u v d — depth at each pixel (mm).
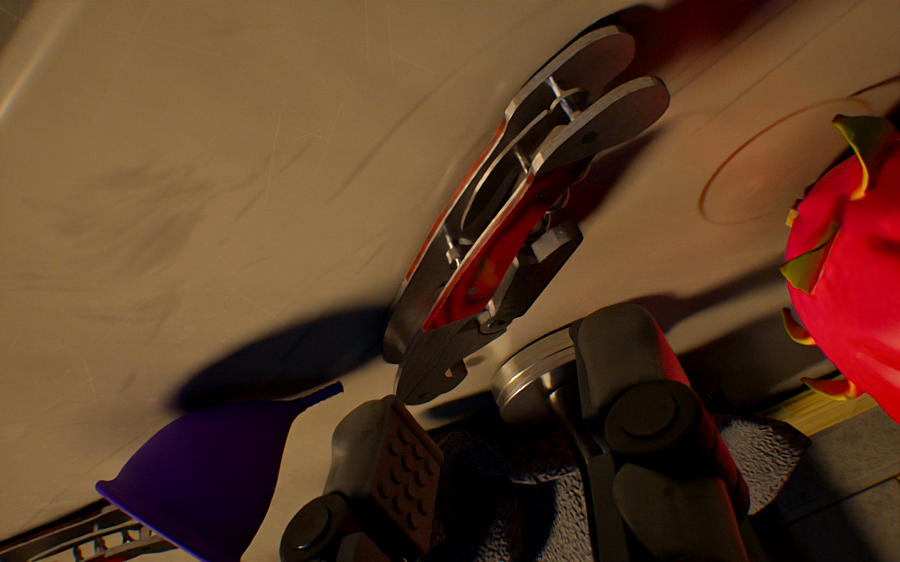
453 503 293
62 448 200
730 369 354
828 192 194
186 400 201
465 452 280
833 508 717
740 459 346
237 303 170
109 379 179
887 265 173
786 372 396
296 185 143
